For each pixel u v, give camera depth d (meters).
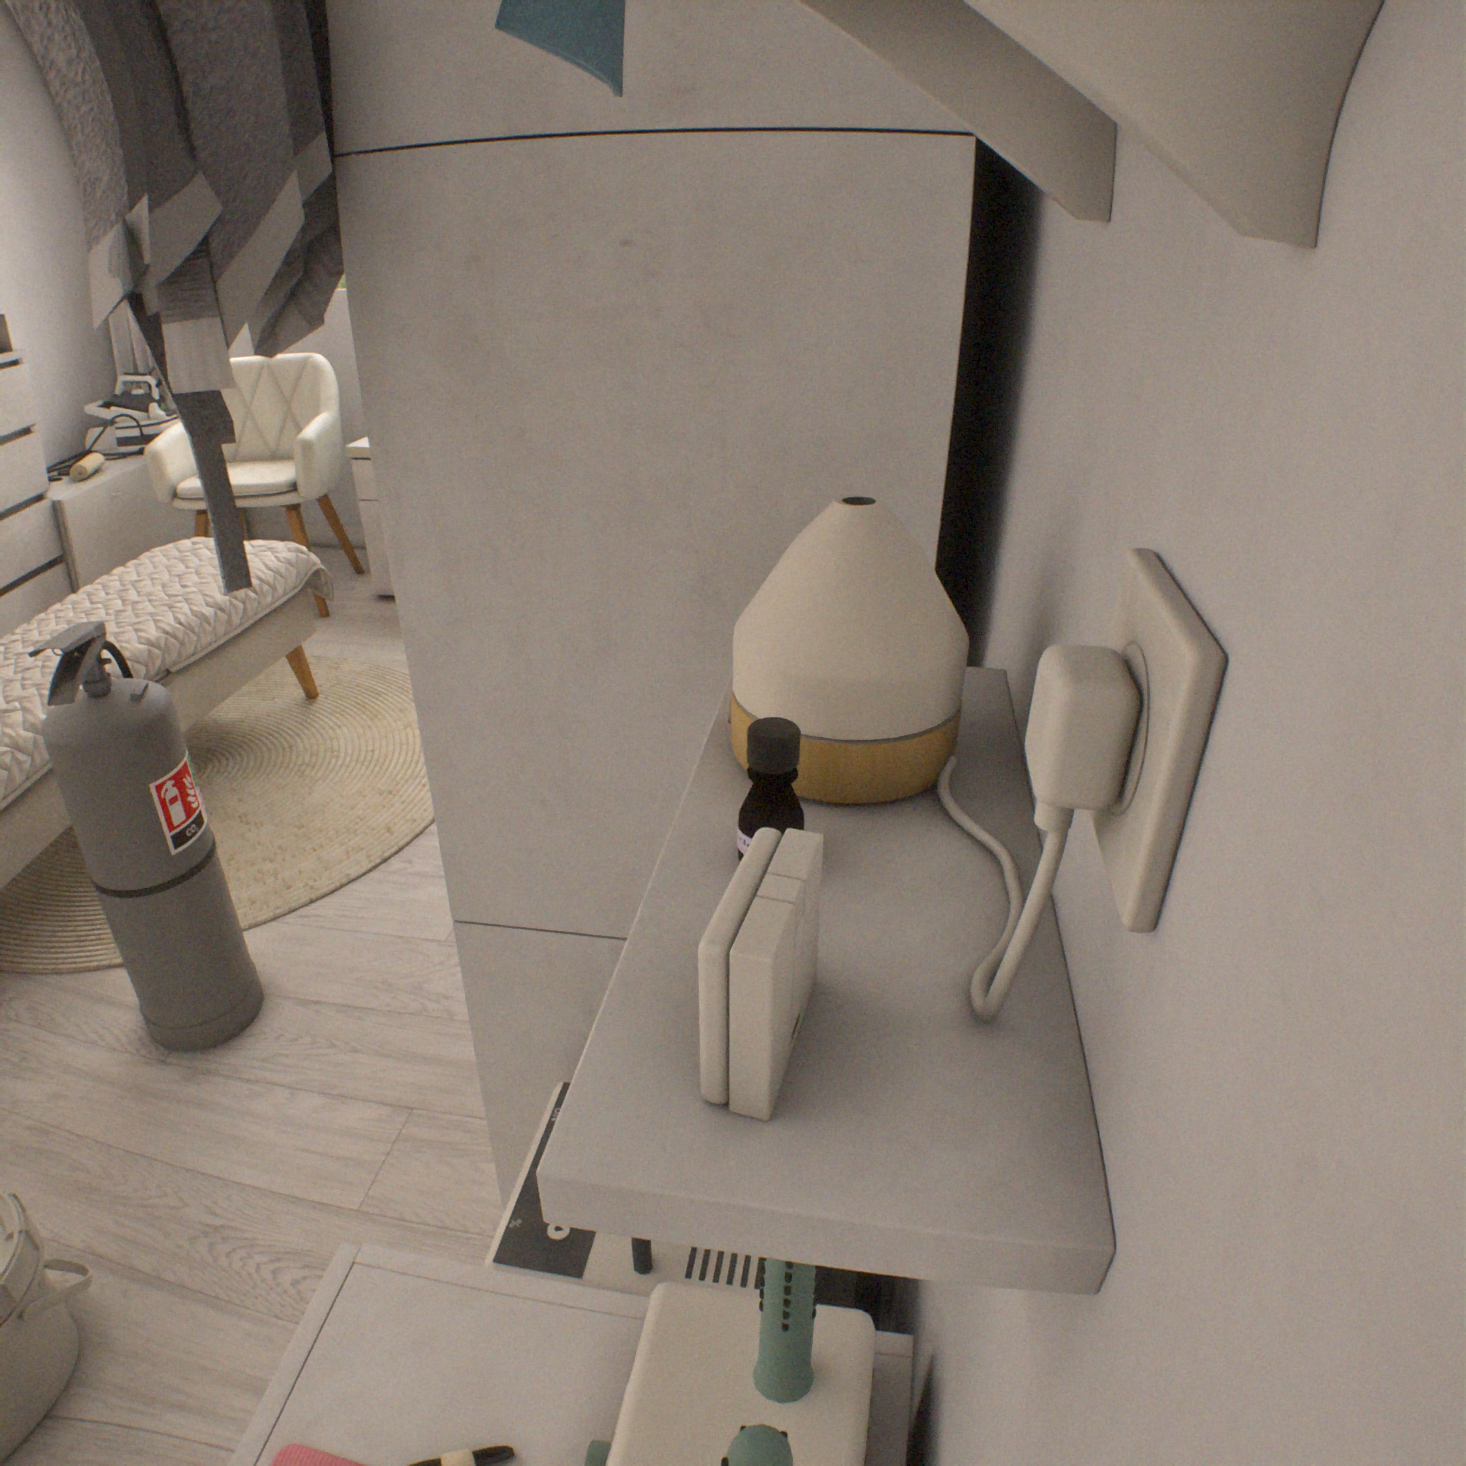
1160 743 0.245
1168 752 0.240
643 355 0.648
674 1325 0.610
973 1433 0.445
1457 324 0.125
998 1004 0.327
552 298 0.640
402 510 0.730
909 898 0.406
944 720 0.463
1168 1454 0.192
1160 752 0.244
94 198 0.511
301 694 2.810
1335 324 0.169
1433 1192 0.116
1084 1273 0.273
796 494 0.675
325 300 0.710
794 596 0.446
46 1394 1.061
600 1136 0.303
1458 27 0.137
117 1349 1.129
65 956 1.802
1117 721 0.262
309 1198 1.375
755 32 0.543
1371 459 0.156
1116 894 0.275
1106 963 0.314
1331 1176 0.147
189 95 0.516
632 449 0.679
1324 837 0.169
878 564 0.436
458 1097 1.545
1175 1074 0.238
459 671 0.790
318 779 2.397
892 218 0.584
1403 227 0.140
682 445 0.672
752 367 0.640
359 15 0.564
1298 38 0.159
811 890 0.322
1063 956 0.376
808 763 0.457
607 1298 0.694
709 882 0.416
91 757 1.347
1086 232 0.436
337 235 0.678
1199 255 0.259
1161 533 0.291
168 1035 1.600
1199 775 0.241
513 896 0.898
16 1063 1.555
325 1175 1.412
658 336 0.640
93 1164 1.389
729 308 0.625
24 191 3.174
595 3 0.265
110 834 1.408
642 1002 0.353
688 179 0.592
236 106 0.530
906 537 0.449
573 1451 0.592
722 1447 0.539
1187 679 0.230
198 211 0.548
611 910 0.886
